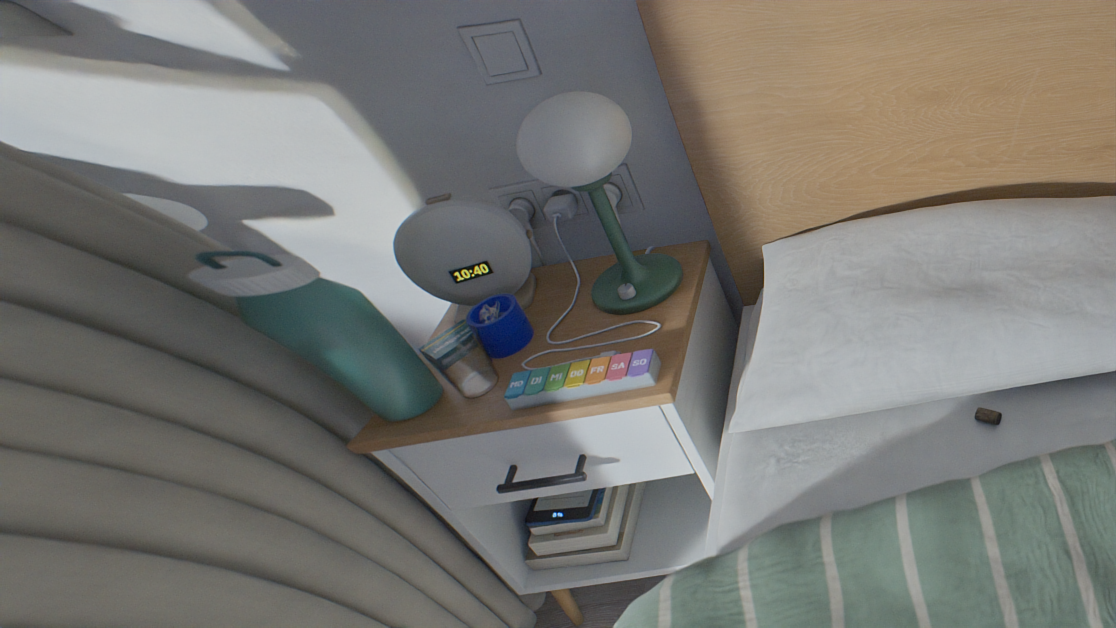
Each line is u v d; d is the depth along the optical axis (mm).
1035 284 975
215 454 788
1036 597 657
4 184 754
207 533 781
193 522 773
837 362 895
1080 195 1244
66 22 906
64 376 745
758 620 642
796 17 974
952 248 1027
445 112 986
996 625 638
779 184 1116
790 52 1001
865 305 940
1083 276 988
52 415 733
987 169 1176
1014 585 667
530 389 880
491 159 1044
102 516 743
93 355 750
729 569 674
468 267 982
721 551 803
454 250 962
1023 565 681
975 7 1017
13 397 724
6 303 735
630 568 1123
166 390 774
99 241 777
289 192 1018
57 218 765
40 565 721
